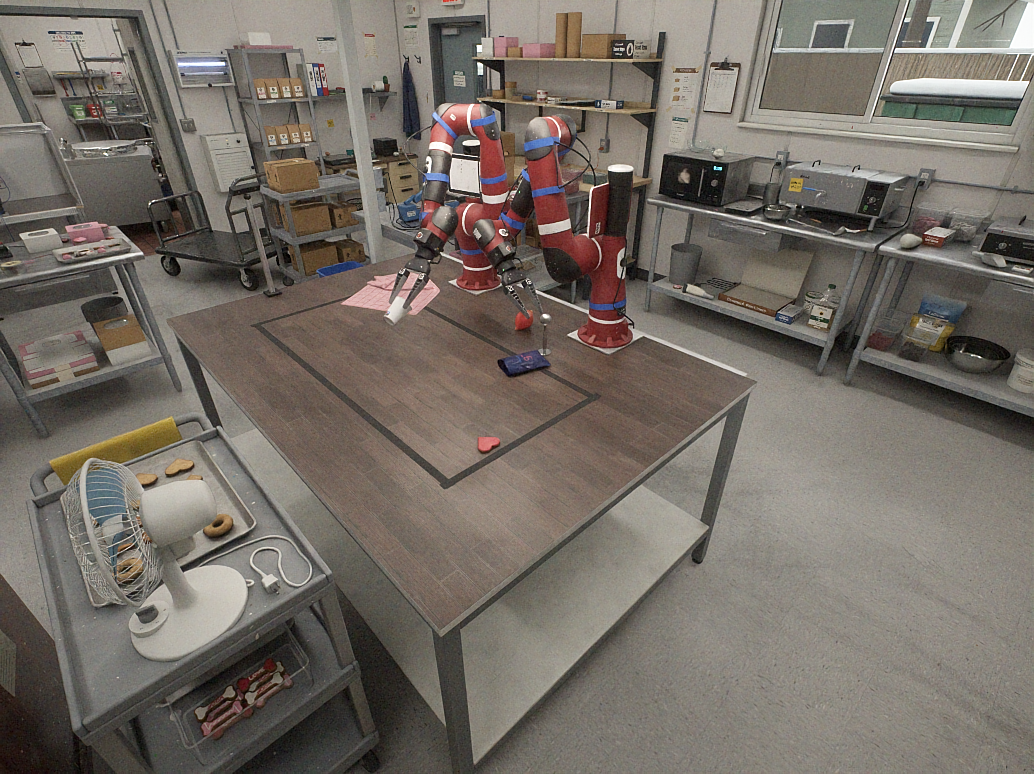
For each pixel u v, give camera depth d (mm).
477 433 1534
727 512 2470
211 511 964
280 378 1791
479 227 1887
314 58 5739
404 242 3451
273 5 5306
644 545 2013
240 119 5491
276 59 5503
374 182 3168
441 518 1257
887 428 3013
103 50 8471
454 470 1399
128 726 1198
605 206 1753
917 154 3159
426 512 1273
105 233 3159
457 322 2155
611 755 1622
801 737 1664
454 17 5464
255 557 1207
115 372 3052
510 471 1396
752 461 2775
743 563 2226
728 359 3683
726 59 3712
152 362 3163
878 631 1966
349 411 1628
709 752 1629
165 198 4783
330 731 1529
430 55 5938
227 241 5007
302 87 5384
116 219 5924
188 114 5179
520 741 1656
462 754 1326
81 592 1130
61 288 2706
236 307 2283
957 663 1863
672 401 1671
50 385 2908
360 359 1900
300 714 1248
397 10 6086
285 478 2330
